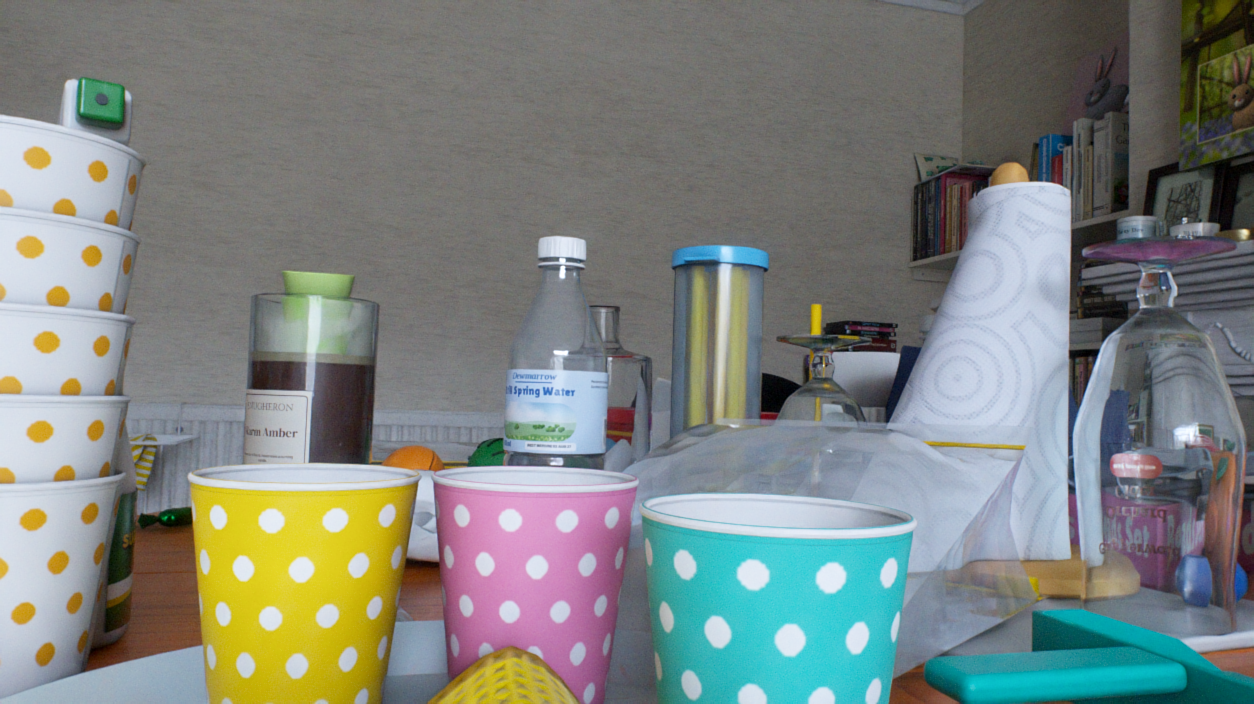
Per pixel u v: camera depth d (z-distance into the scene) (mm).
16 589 263
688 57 2973
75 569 278
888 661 210
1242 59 1803
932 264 3080
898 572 208
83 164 276
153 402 2494
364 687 271
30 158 265
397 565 279
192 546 596
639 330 2890
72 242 273
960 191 2903
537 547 269
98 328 281
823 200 3090
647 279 2904
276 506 251
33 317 264
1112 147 2295
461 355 2731
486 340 2754
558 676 258
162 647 367
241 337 2563
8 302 263
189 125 2547
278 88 2617
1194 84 1909
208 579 259
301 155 2627
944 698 336
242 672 256
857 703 202
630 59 2917
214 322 2545
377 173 2684
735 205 2999
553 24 2851
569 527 271
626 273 2885
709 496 260
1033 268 518
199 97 2557
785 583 196
